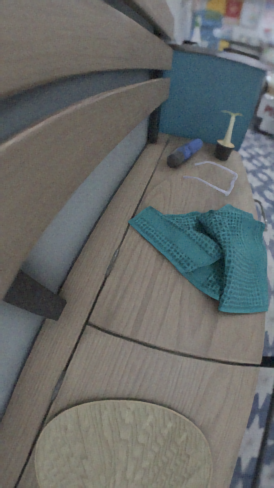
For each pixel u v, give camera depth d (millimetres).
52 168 135
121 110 219
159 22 196
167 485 88
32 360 213
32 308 183
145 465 112
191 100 561
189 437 136
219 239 273
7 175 93
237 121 553
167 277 303
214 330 242
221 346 225
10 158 90
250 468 221
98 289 292
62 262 294
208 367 207
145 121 525
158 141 628
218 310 262
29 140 100
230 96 480
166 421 156
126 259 326
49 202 146
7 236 108
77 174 176
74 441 133
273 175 1323
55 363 214
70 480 91
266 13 1139
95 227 372
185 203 413
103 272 310
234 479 207
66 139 138
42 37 59
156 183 459
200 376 200
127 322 258
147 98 310
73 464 108
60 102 164
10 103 106
